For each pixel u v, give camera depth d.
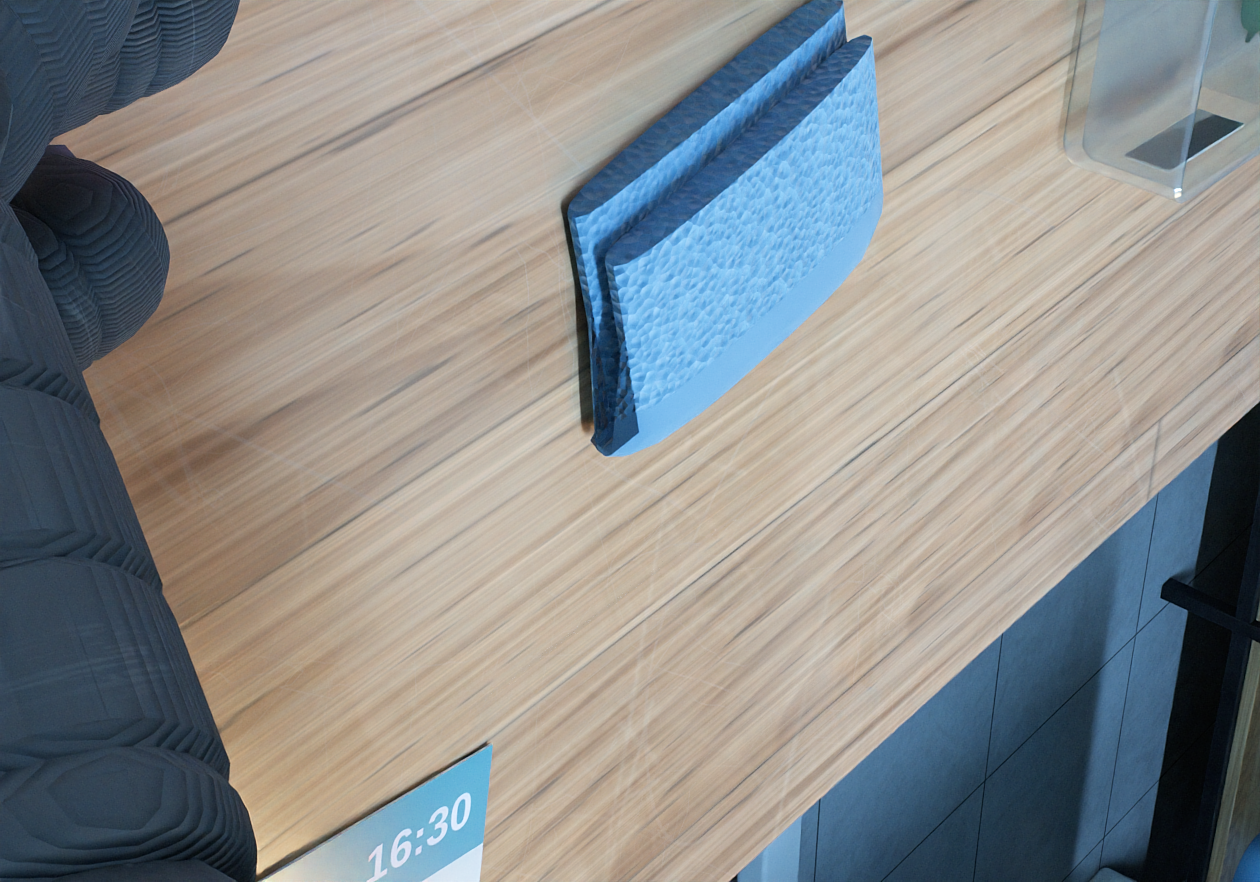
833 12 0.527
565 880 0.587
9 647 0.095
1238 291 0.796
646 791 0.603
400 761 0.512
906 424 0.641
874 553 0.655
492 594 0.516
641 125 0.495
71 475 0.102
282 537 0.453
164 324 0.407
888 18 0.556
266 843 0.485
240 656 0.456
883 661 0.685
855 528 0.640
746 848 0.660
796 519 0.612
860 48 0.530
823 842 2.965
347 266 0.439
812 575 0.631
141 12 0.157
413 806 0.520
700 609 0.590
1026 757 3.403
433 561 0.494
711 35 0.502
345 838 0.504
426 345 0.466
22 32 0.121
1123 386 0.749
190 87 0.392
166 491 0.423
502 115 0.458
